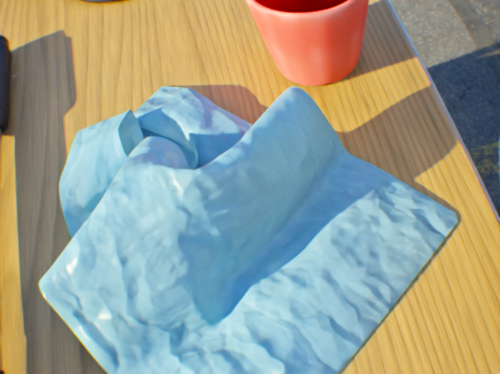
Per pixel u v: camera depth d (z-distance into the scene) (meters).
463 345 0.451
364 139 0.569
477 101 1.554
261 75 0.633
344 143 0.571
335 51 0.570
